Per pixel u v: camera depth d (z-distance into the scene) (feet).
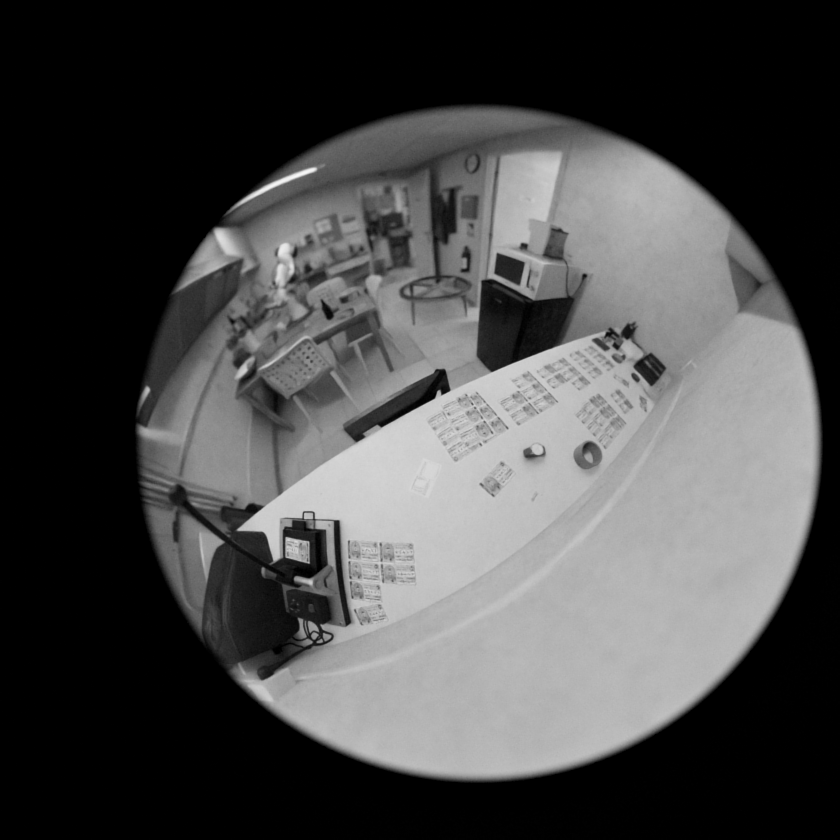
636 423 2.222
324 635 0.940
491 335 4.610
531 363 2.493
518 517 1.656
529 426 2.059
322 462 4.305
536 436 2.013
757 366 0.335
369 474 1.725
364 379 5.555
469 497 1.710
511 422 2.065
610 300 3.172
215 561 0.624
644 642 0.183
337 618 0.990
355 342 4.351
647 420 2.110
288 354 2.455
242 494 2.286
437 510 1.641
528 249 2.658
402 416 2.018
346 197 2.956
